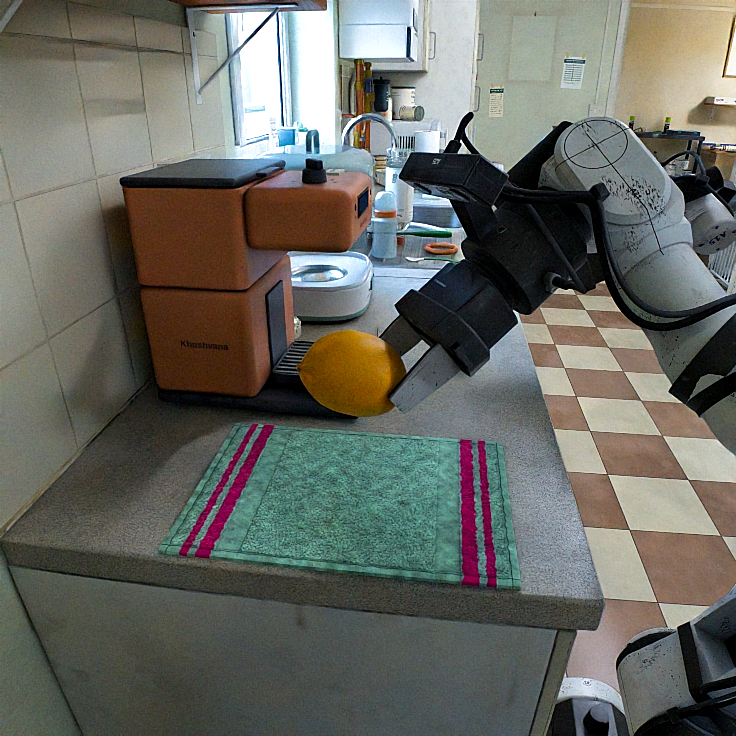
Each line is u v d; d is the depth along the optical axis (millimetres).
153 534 557
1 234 529
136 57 740
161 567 532
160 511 587
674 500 1967
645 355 3059
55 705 658
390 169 1498
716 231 771
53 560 550
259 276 726
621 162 426
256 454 675
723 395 379
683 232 419
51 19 568
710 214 770
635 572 1669
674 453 2226
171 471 650
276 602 533
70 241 636
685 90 5808
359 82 2210
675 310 405
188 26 881
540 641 513
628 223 413
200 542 542
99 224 690
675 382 404
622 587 1618
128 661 613
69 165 623
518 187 492
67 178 621
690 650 695
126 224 752
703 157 5875
